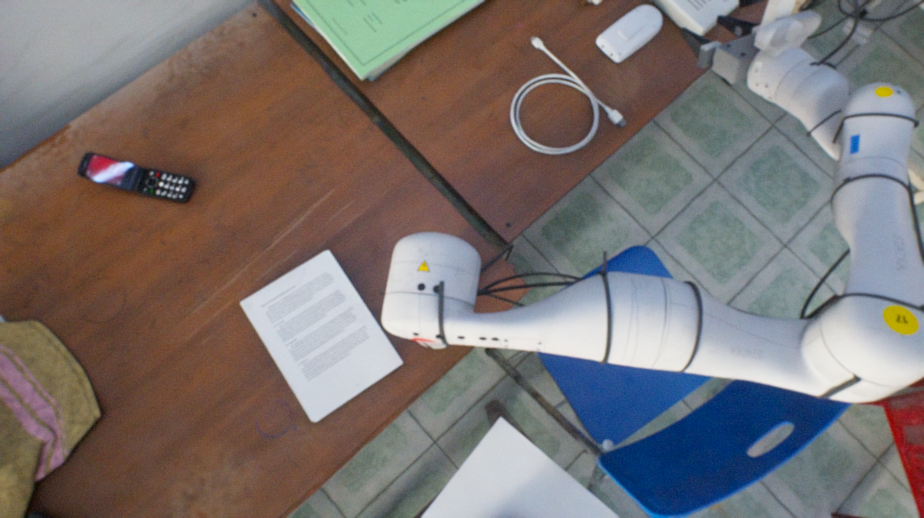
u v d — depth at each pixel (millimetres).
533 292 1618
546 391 1550
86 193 853
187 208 858
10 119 882
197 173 873
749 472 784
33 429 746
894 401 1301
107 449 766
